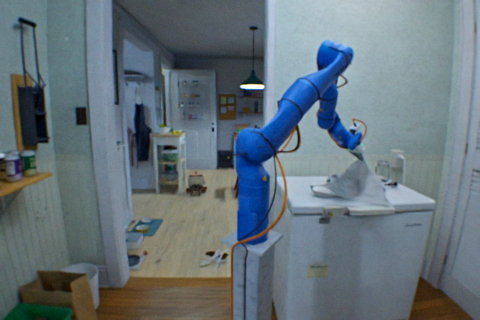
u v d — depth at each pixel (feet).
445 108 5.639
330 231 3.975
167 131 12.504
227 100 18.557
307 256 4.033
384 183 5.002
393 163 5.670
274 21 5.058
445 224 5.670
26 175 3.785
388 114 5.592
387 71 5.419
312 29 5.185
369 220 3.979
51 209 5.202
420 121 5.662
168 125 17.509
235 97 18.533
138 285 6.074
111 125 5.497
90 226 5.688
